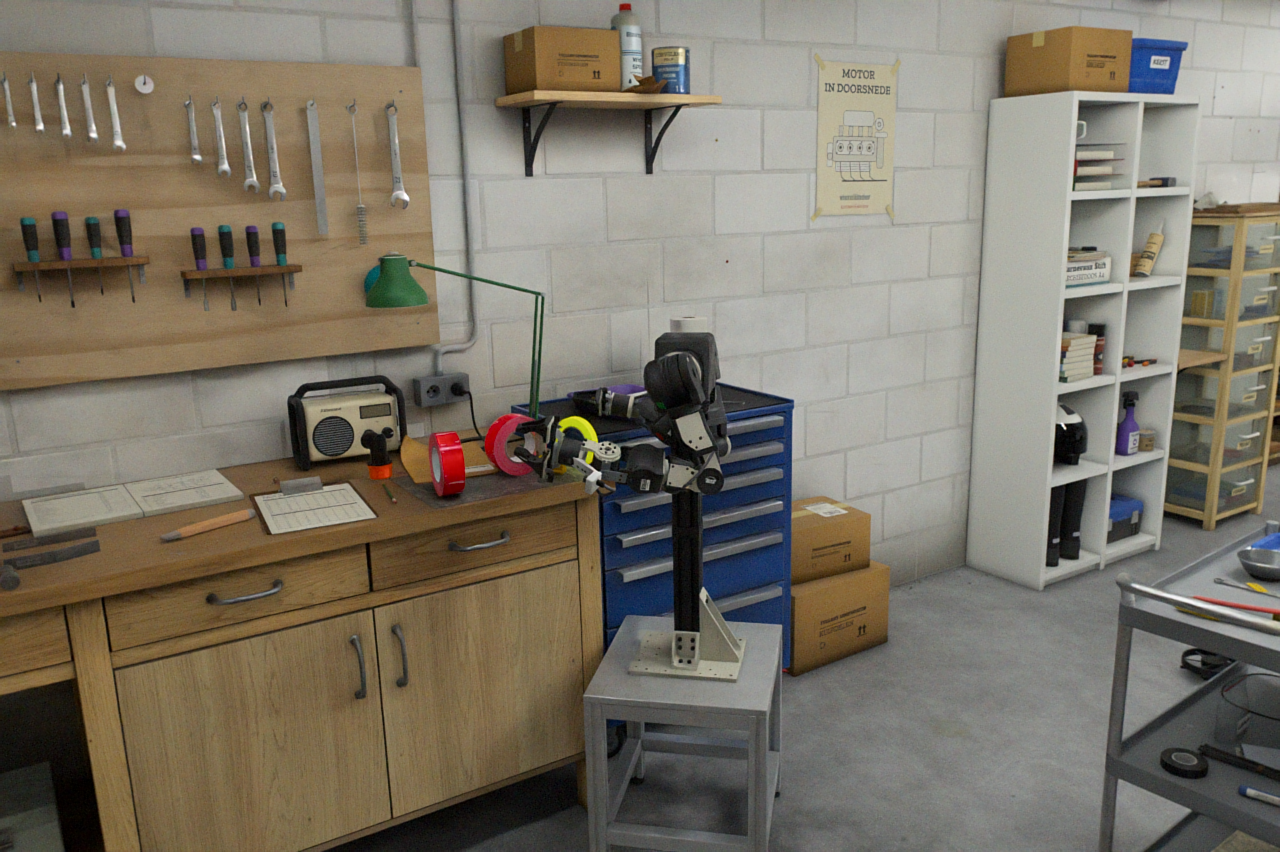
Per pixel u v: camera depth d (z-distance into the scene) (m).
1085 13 4.046
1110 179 3.887
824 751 2.896
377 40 2.620
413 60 2.678
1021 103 3.726
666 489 2.109
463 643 2.348
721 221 3.294
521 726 2.475
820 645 3.377
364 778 2.277
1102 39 3.629
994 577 4.122
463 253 2.851
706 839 2.295
